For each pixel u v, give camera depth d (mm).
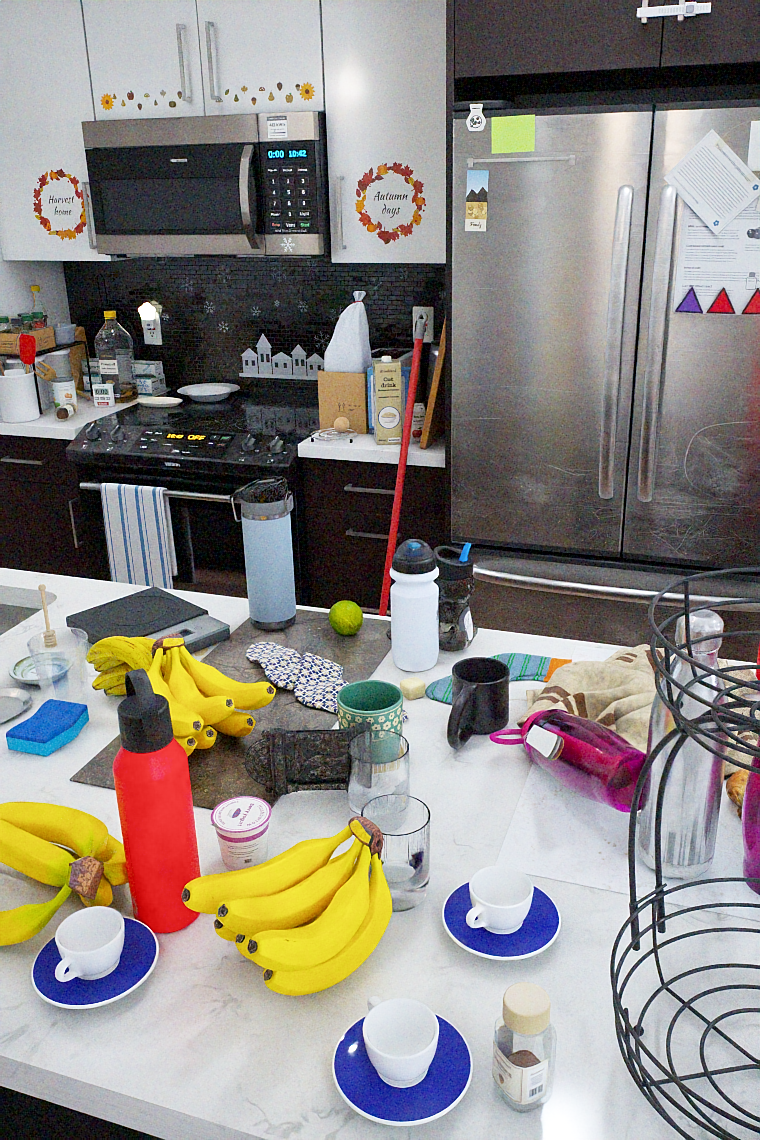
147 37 2886
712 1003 915
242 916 885
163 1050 879
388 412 2787
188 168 2907
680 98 2779
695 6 2076
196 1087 843
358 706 1308
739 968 954
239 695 1307
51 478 3223
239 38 2799
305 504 2943
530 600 2662
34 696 1486
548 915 1004
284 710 1424
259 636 1654
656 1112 811
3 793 1253
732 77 2478
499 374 2467
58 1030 903
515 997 798
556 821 1172
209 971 965
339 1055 849
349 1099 807
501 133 2264
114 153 2968
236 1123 810
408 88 2697
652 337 2255
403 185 2795
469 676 1405
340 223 2858
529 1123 804
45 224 3218
